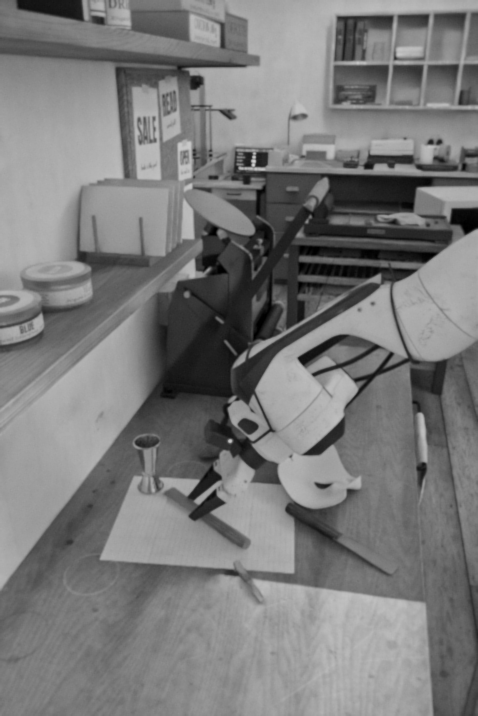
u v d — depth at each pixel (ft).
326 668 2.401
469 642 5.526
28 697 2.292
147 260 3.025
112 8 2.681
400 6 13.741
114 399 3.886
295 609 2.670
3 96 2.464
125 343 3.975
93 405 3.586
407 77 14.286
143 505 3.324
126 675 2.376
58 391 3.152
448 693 5.068
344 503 3.339
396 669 2.396
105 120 3.380
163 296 4.485
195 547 3.023
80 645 2.503
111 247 3.110
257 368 2.622
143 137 3.802
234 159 15.612
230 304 4.124
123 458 3.744
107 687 2.329
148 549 3.012
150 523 3.189
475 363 10.974
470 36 13.642
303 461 3.586
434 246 8.842
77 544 3.049
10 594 2.753
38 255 2.837
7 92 2.487
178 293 4.183
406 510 3.282
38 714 2.230
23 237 2.702
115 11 2.690
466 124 14.431
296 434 2.654
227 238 4.434
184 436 3.974
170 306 4.241
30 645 2.504
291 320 9.936
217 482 3.513
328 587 2.785
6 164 2.528
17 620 2.620
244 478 3.052
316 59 14.610
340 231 9.230
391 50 13.523
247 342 4.167
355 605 2.689
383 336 2.348
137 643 2.511
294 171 13.787
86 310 2.464
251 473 3.082
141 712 2.236
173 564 2.917
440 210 10.986
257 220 4.677
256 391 2.651
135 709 2.247
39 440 3.011
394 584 2.801
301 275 9.598
